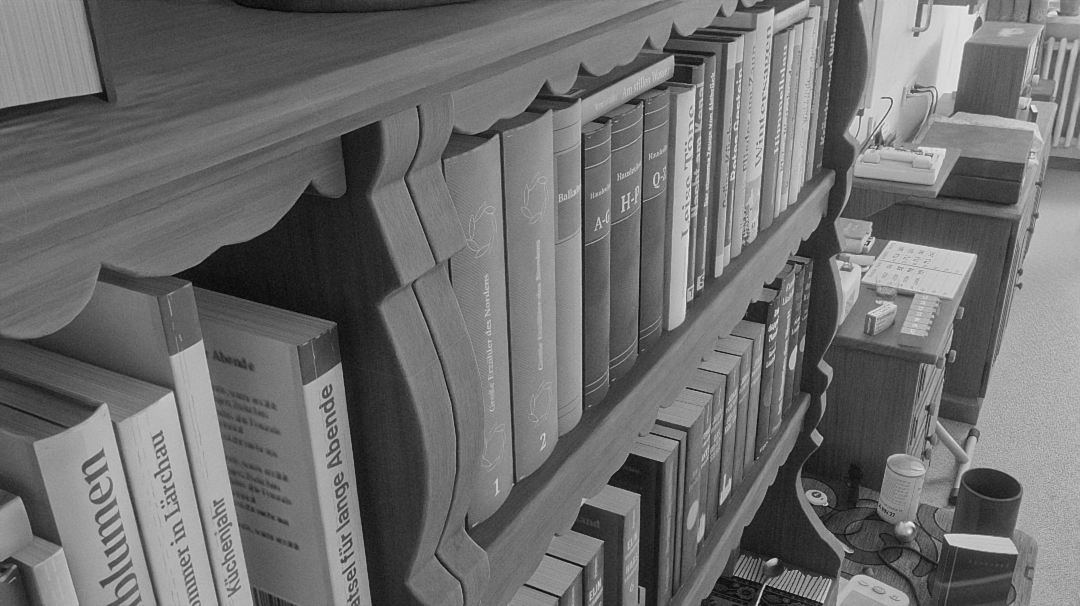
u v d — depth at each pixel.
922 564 1.920
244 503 0.472
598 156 0.638
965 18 4.530
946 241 3.061
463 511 0.513
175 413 0.361
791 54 0.983
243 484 0.466
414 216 0.422
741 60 0.860
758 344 1.101
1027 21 5.199
